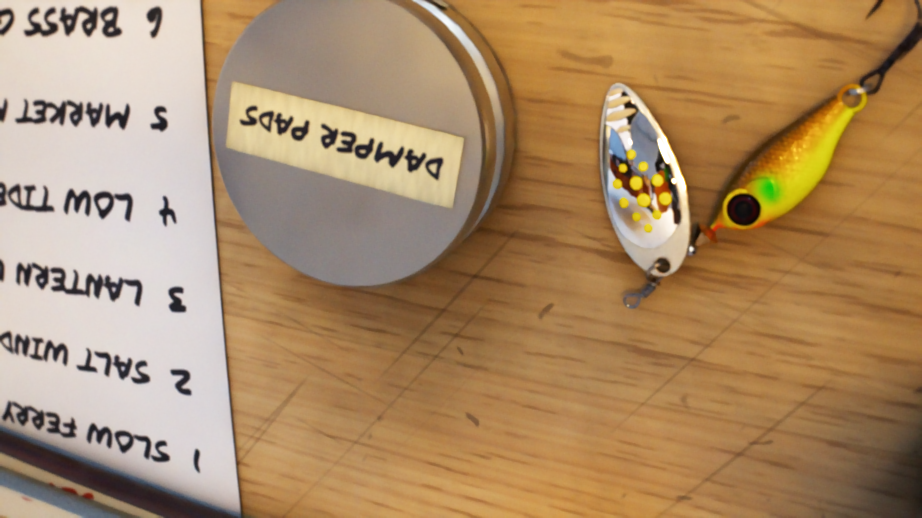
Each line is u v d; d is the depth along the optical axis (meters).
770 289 0.202
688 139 0.199
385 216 0.201
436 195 0.195
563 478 0.231
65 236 0.263
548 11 0.201
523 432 0.231
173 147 0.242
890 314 0.194
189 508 0.267
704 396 0.213
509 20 0.205
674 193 0.197
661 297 0.210
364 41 0.192
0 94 0.258
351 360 0.242
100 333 0.268
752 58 0.190
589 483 0.229
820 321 0.200
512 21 0.204
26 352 0.282
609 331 0.217
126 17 0.236
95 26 0.240
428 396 0.237
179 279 0.253
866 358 0.199
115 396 0.273
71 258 0.265
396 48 0.190
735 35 0.190
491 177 0.196
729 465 0.216
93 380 0.275
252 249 0.243
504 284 0.222
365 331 0.238
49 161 0.258
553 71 0.205
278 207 0.209
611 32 0.198
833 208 0.193
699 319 0.209
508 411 0.231
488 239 0.220
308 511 0.261
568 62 0.203
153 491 0.272
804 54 0.186
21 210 0.267
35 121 0.256
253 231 0.213
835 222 0.193
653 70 0.197
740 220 0.192
